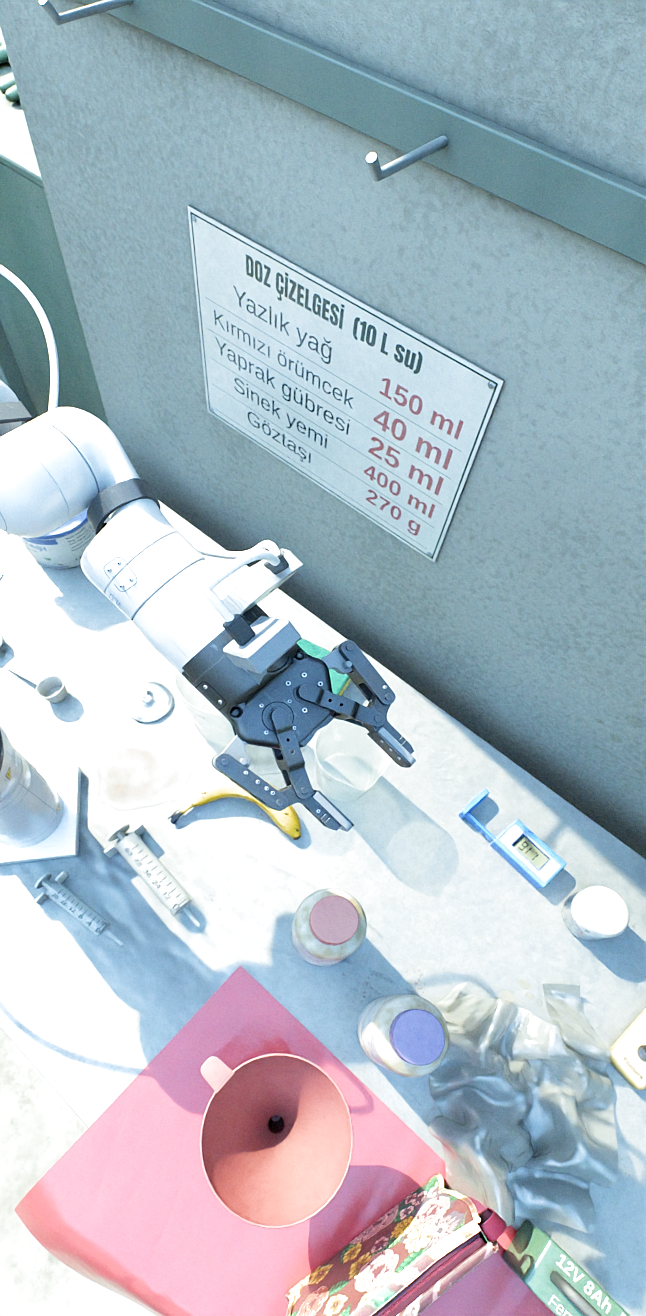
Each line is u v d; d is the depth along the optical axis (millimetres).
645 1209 734
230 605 432
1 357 1134
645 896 896
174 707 990
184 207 768
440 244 594
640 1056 782
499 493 749
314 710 490
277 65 567
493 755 981
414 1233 650
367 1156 742
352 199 621
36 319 1249
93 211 882
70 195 891
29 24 734
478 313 615
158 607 455
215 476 1153
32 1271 1319
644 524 652
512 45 460
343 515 979
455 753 979
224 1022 796
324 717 491
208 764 950
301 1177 649
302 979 824
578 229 500
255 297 788
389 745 501
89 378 1270
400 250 624
